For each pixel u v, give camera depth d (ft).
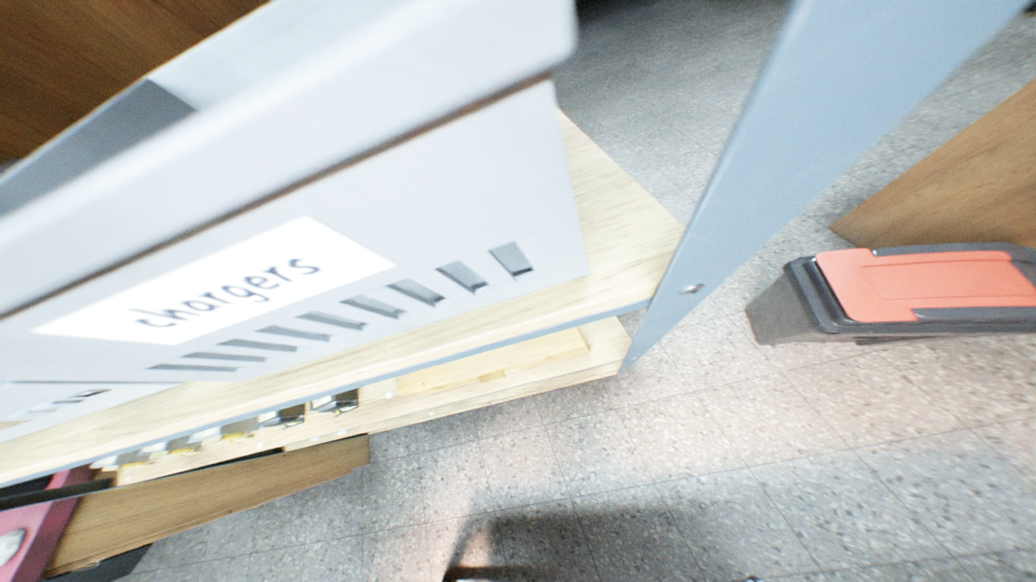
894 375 2.830
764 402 3.035
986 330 1.805
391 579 3.263
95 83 0.810
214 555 4.061
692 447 3.031
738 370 3.251
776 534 2.544
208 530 4.289
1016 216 2.267
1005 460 2.364
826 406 2.869
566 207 0.234
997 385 2.587
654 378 3.474
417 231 0.220
